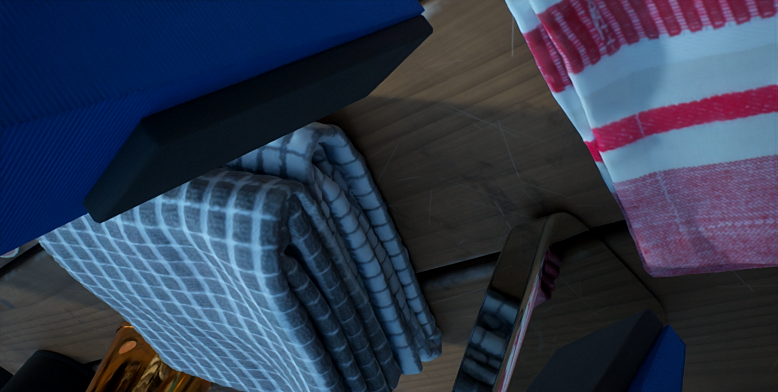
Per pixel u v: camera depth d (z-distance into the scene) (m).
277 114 0.057
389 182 0.336
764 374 0.326
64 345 0.706
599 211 0.296
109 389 0.556
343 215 0.318
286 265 0.287
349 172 0.327
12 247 0.051
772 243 0.246
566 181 0.291
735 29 0.209
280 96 0.053
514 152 0.291
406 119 0.302
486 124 0.287
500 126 0.284
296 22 0.055
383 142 0.318
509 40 0.255
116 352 0.576
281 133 0.064
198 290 0.331
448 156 0.308
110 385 0.558
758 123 0.229
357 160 0.321
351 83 0.065
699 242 0.257
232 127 0.052
